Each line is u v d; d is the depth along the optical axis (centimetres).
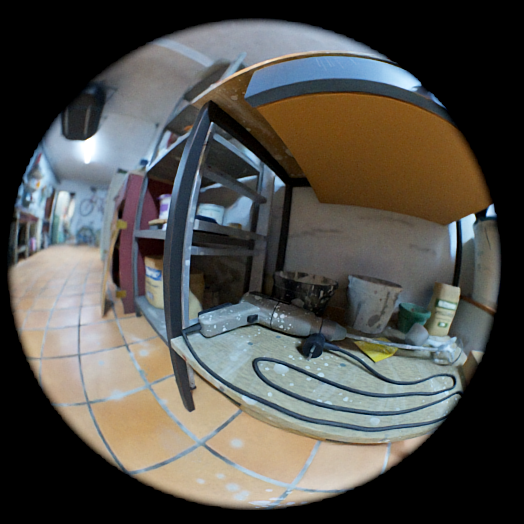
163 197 61.1
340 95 7.1
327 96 8.1
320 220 54.7
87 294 67.1
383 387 11.7
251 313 29.8
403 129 6.6
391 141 10.2
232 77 11.5
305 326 26.5
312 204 55.9
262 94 10.1
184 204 21.2
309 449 15.5
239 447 17.5
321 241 54.9
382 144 11.9
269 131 28.2
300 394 14.2
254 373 18.2
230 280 80.7
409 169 13.2
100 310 58.6
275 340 27.6
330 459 9.9
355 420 8.0
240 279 77.0
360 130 11.6
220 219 69.1
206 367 17.2
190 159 19.6
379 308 27.6
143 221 70.3
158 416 20.8
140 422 15.7
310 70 5.8
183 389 24.8
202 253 37.0
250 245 66.2
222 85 13.4
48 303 28.2
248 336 28.2
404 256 36.7
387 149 12.3
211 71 33.2
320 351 21.2
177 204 20.2
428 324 22.4
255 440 20.3
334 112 10.3
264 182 59.3
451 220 15.4
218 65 28.4
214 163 60.3
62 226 284.8
